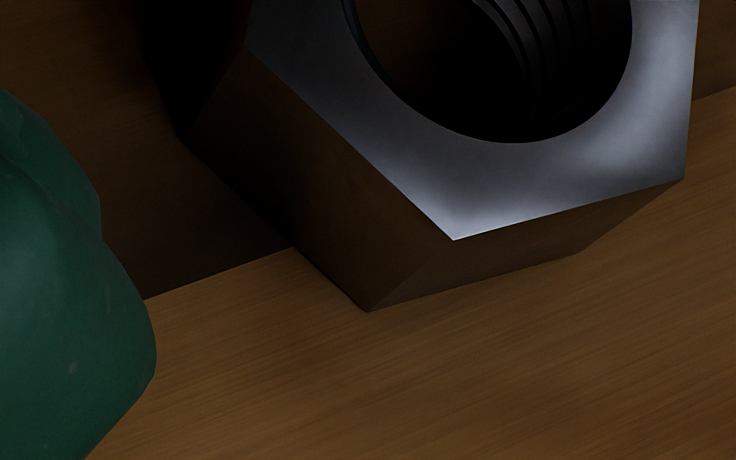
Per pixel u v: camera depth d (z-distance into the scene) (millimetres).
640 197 114
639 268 129
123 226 117
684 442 126
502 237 111
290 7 108
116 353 66
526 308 125
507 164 109
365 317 121
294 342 118
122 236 117
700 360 128
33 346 62
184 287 117
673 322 129
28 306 61
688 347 128
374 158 106
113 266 67
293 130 109
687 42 117
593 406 124
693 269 131
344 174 109
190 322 117
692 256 131
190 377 115
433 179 107
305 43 107
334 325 120
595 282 128
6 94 72
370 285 117
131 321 68
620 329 127
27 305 61
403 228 109
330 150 108
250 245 119
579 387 124
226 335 117
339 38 108
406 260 112
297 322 119
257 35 106
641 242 130
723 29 139
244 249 119
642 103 114
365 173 107
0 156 63
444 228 106
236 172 118
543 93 124
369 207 110
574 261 128
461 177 108
